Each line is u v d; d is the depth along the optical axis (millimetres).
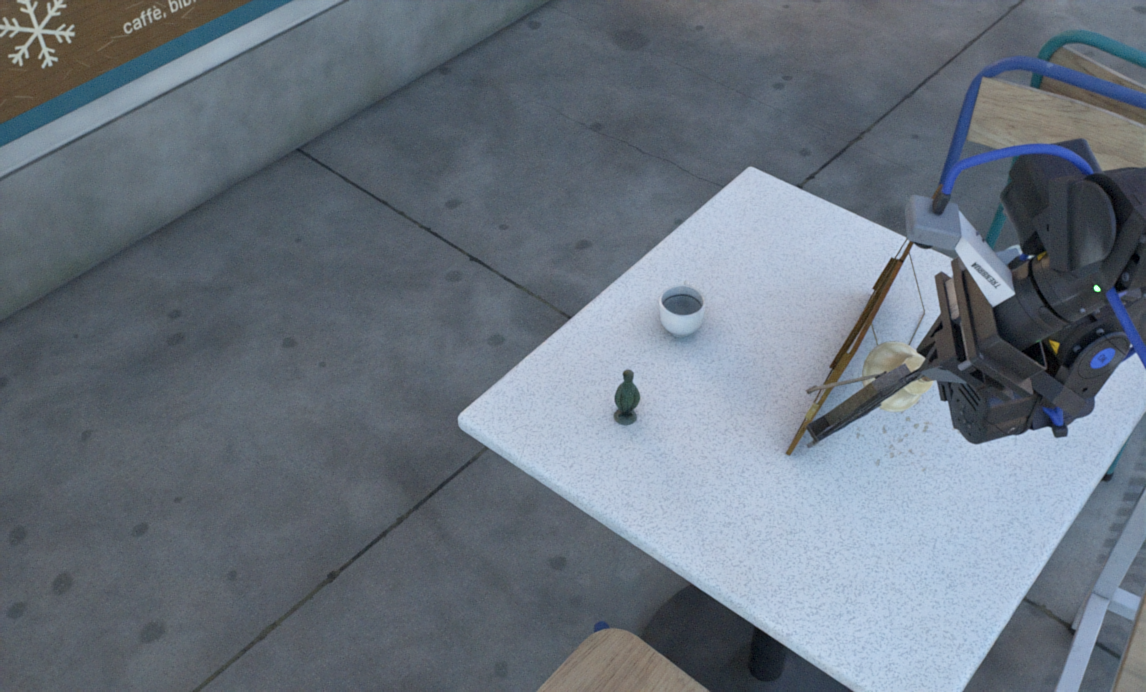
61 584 2207
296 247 2860
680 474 1421
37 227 2656
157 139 2788
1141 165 1838
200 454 2418
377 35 3165
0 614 2164
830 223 1738
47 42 2445
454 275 2781
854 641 1262
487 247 2849
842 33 3486
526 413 1492
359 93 3216
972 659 1245
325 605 2166
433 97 3291
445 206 2959
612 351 1565
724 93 3282
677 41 3471
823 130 3155
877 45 3438
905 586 1308
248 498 2338
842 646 1258
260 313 2703
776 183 1806
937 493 1395
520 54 3436
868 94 3267
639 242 2852
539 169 3057
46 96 2501
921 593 1302
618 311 1617
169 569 2226
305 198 2990
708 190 2986
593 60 3408
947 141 3112
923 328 1585
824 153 3085
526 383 1528
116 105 2675
